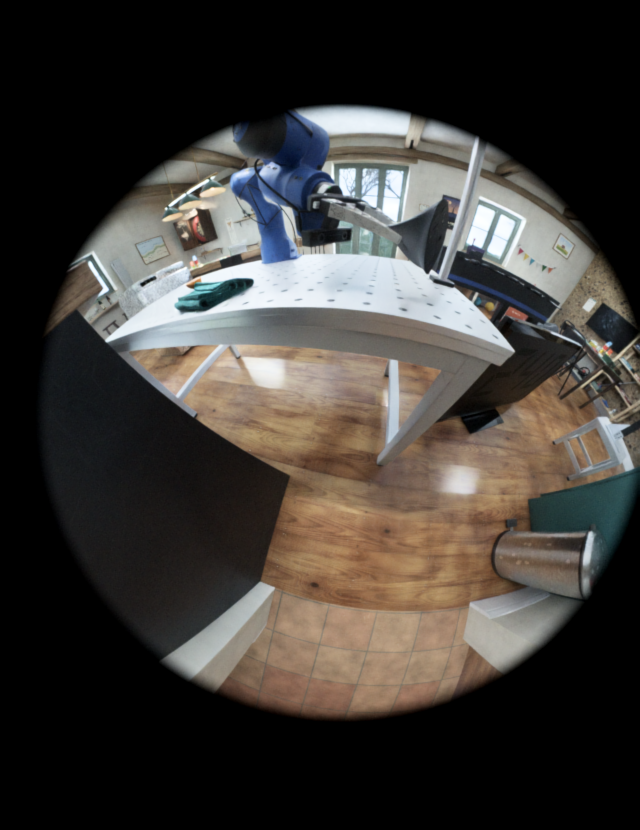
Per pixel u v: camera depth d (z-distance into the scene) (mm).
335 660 286
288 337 238
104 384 81
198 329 230
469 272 849
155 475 155
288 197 149
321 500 723
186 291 408
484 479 741
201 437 249
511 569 364
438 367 224
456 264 839
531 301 773
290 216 1946
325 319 191
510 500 651
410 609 423
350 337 219
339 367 1221
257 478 474
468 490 718
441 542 588
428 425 376
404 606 435
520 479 711
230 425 940
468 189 110
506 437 884
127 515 102
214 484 288
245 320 207
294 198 148
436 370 1233
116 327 1294
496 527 584
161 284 850
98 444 77
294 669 243
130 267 1178
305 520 669
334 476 788
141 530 117
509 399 886
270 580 502
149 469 146
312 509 698
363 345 226
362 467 814
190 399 1065
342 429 934
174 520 180
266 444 877
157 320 243
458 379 232
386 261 466
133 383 118
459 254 767
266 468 530
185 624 119
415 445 877
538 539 334
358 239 2358
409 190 1291
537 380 703
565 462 716
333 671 247
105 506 75
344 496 734
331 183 127
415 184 1173
